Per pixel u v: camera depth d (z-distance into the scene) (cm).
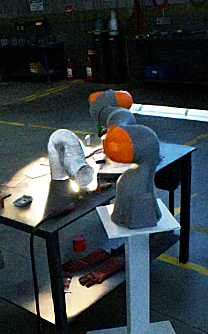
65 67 1047.1
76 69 1033.0
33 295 302.3
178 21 816.6
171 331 282.3
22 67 1148.5
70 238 360.2
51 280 252.8
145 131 206.6
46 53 999.7
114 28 889.0
